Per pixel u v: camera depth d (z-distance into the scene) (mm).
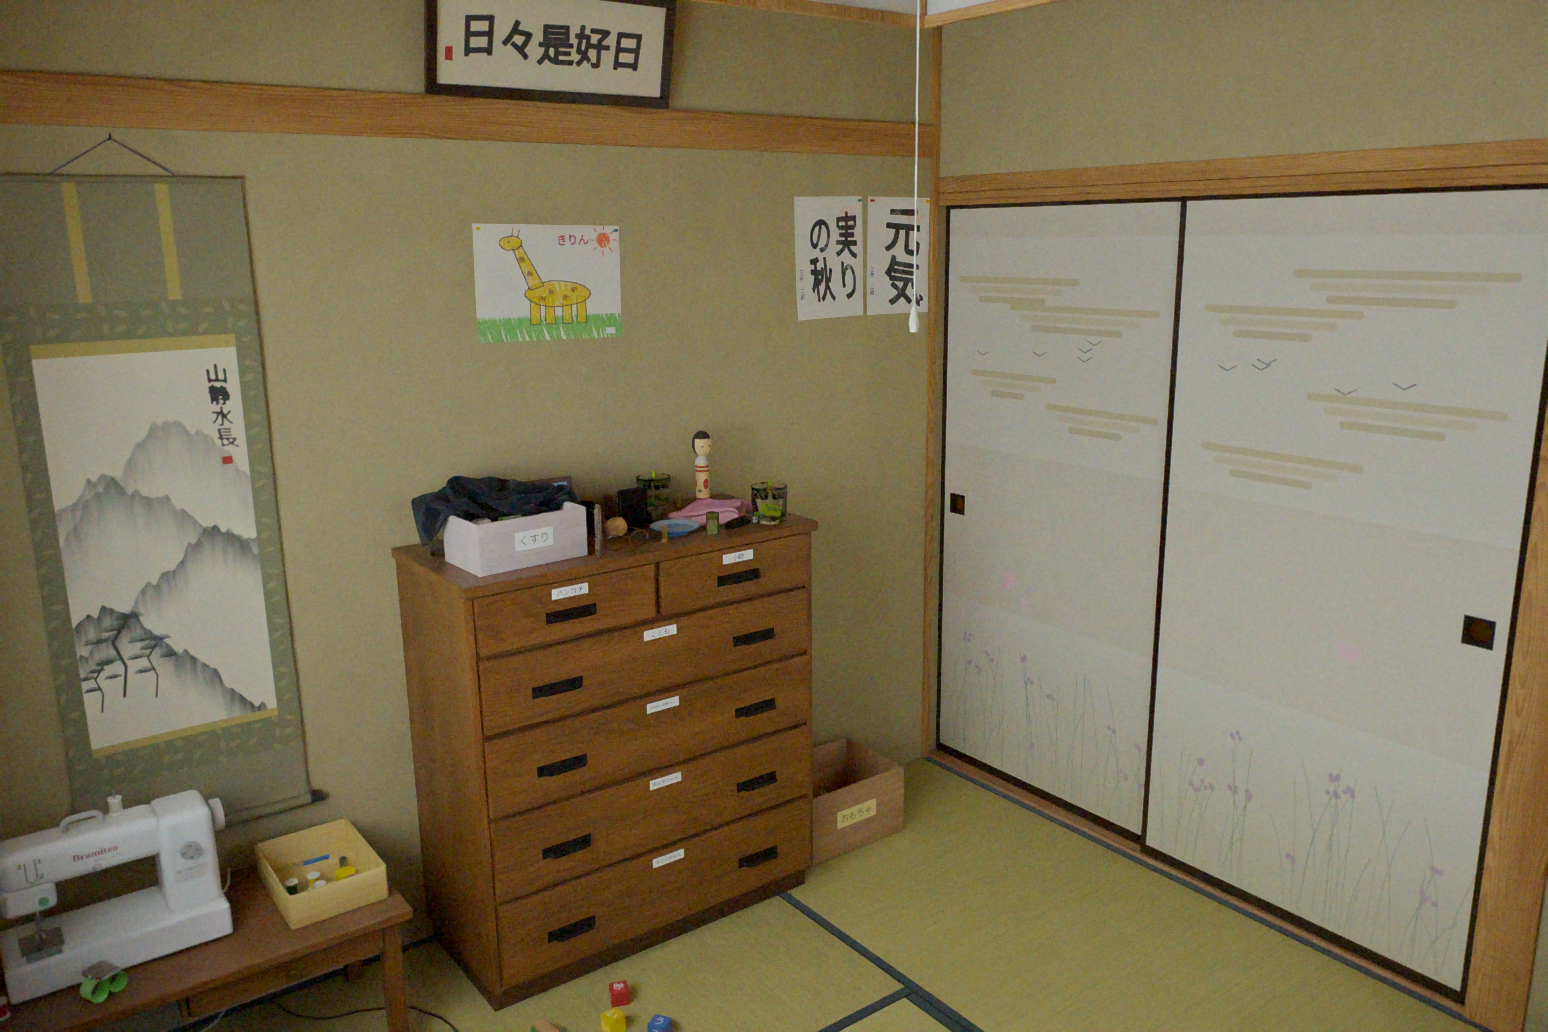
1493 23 2267
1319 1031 2543
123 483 2351
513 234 2751
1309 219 2624
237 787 2585
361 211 2540
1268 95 2649
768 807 2997
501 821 2534
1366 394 2578
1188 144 2826
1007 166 3282
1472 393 2403
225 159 2365
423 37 2554
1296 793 2855
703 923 2961
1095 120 3028
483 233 2707
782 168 3171
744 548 2787
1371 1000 2643
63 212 2211
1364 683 2678
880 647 3706
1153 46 2863
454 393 2735
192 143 2325
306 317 2510
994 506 3564
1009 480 3500
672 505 3088
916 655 3810
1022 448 3440
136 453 2355
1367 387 2574
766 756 2942
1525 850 2428
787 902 3064
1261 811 2940
